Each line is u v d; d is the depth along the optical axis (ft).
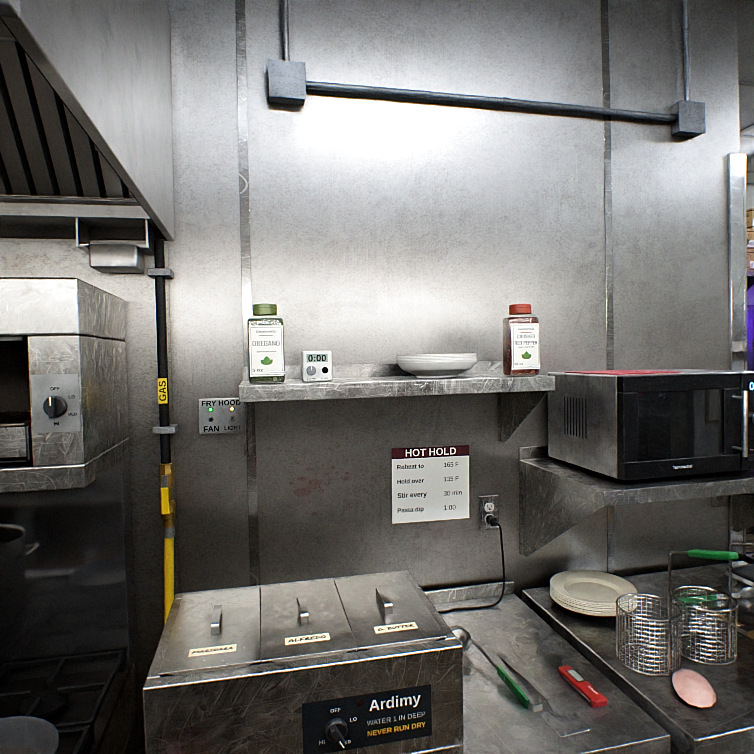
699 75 6.331
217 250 5.233
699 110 6.163
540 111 5.908
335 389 4.452
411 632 3.476
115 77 3.002
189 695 2.999
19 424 3.673
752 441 4.929
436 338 5.723
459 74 5.702
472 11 5.715
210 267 5.223
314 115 5.394
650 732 3.639
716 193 6.419
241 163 5.250
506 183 5.845
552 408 5.768
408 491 5.690
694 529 6.474
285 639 3.416
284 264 5.371
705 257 6.407
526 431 5.970
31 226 4.823
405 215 5.617
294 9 5.324
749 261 13.918
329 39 5.405
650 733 3.629
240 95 5.231
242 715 3.064
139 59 3.660
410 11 5.573
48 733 3.446
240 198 5.257
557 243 5.991
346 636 3.442
